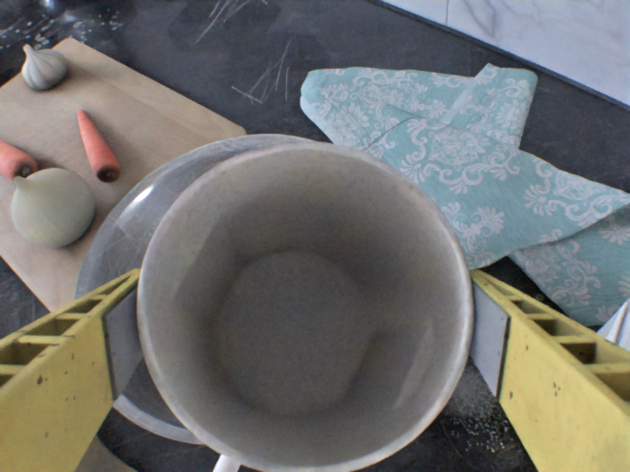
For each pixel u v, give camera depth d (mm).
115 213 347
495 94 487
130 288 121
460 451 328
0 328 429
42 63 551
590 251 387
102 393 102
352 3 618
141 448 357
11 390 69
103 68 581
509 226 396
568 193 412
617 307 358
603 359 88
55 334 99
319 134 501
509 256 391
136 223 361
